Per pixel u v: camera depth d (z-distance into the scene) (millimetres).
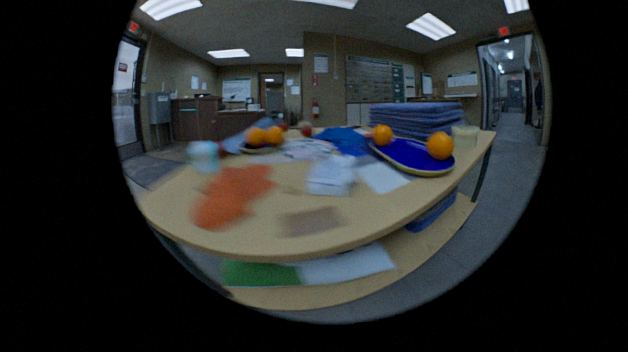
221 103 2110
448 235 284
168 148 1363
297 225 138
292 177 270
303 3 1608
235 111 2068
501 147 1129
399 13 1761
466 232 343
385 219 142
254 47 2927
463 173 200
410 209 151
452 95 2430
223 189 156
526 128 1222
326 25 2262
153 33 926
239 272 125
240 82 4123
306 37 2445
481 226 306
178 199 107
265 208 163
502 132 1685
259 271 150
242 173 246
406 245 321
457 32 1896
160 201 73
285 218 149
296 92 4748
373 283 185
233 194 154
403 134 558
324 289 175
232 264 138
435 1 1287
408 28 2178
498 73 3034
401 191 201
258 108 2336
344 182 213
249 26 1985
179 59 1904
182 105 1711
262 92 4730
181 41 1692
